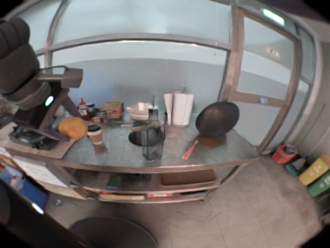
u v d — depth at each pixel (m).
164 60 3.155
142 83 3.594
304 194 0.617
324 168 0.559
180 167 0.426
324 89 0.798
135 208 0.788
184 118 0.710
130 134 0.604
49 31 0.411
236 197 0.889
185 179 0.704
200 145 0.558
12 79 0.056
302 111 1.141
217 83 4.166
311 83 0.868
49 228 0.055
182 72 3.852
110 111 0.749
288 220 0.363
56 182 0.487
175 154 0.489
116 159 0.433
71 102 0.218
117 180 0.637
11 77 0.053
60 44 0.533
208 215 0.717
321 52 0.495
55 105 0.155
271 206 0.658
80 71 0.112
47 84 0.118
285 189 0.828
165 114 0.882
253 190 0.942
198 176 0.730
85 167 0.394
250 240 0.309
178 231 0.561
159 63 3.605
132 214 0.719
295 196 0.659
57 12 0.282
